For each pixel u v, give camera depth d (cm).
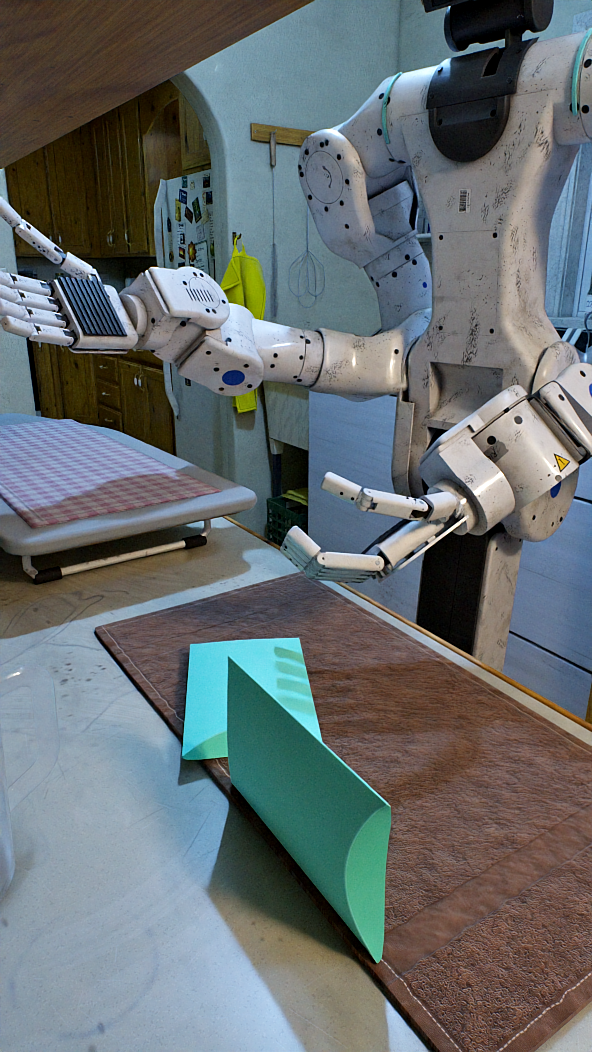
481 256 82.4
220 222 291.3
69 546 71.9
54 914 38.7
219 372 89.5
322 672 61.6
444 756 50.9
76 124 52.4
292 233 303.4
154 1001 34.1
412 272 98.8
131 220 502.7
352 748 51.7
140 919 38.4
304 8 277.8
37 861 42.2
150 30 32.3
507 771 49.4
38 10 29.9
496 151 76.8
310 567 60.3
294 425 294.4
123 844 43.5
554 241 258.5
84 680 61.1
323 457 267.6
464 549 97.7
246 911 39.0
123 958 36.2
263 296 293.0
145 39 33.5
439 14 284.4
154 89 437.4
